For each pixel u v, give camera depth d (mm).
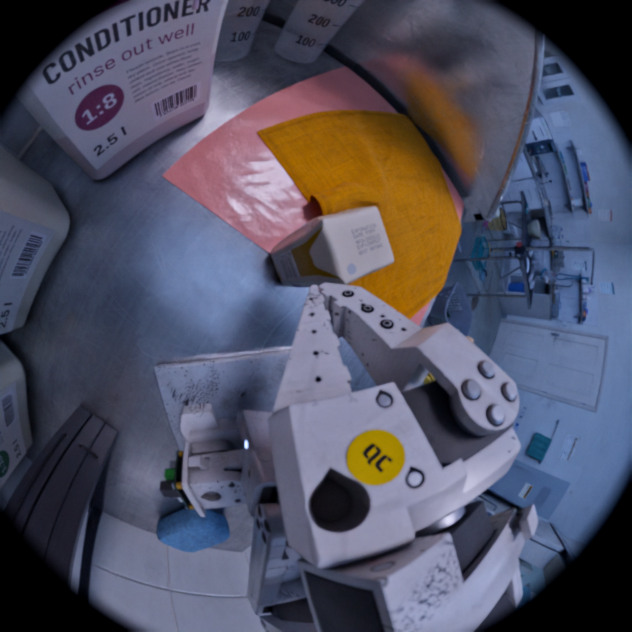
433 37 80
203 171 155
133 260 142
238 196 171
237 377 181
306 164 190
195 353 173
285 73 162
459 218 309
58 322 110
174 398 160
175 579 90
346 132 200
